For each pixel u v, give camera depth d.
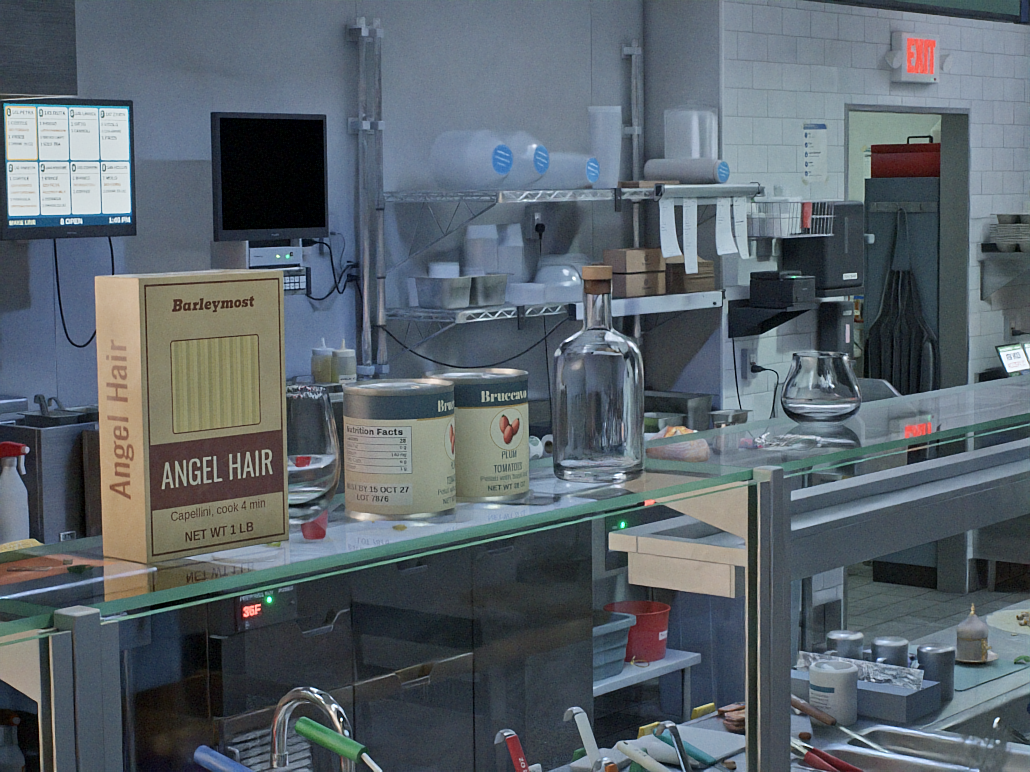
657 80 7.800
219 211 5.850
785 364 8.049
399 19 6.797
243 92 6.288
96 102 5.497
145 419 1.681
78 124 5.454
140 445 1.684
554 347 7.508
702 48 7.662
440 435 1.903
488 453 1.988
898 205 9.282
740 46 7.699
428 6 6.901
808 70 8.068
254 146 5.938
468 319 7.137
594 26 7.588
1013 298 9.507
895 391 8.138
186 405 1.710
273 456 1.780
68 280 5.819
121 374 1.694
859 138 11.176
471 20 7.070
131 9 5.942
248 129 5.917
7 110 5.280
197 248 6.179
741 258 7.776
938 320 9.263
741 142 7.736
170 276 1.691
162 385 1.691
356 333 6.718
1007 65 9.345
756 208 7.823
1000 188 9.353
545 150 6.729
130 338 1.682
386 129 6.776
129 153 5.590
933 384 9.304
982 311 9.280
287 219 6.052
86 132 5.476
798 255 7.930
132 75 5.957
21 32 4.257
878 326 9.422
